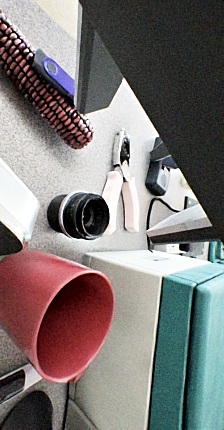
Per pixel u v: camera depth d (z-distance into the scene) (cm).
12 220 12.1
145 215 39.9
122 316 22.6
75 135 21.9
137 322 21.2
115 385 22.1
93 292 20.2
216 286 19.0
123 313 22.5
